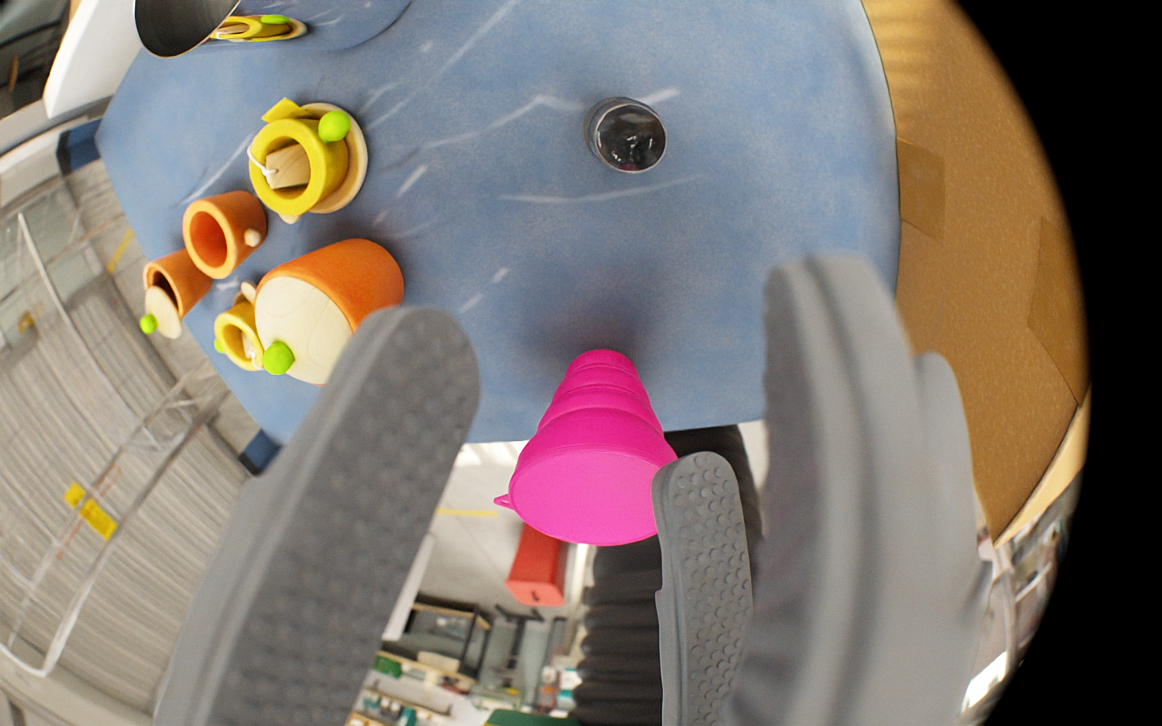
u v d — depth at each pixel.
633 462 0.137
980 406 0.057
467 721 2.939
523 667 3.324
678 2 0.089
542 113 0.145
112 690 1.113
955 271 0.066
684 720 0.062
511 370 0.249
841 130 0.095
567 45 0.120
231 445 2.830
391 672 3.378
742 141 0.123
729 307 0.178
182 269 0.227
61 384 1.483
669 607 0.078
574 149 0.152
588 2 0.102
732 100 0.112
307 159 0.163
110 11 0.068
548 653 3.196
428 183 0.181
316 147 0.143
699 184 0.144
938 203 0.064
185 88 0.154
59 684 0.620
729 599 0.074
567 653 1.293
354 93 0.153
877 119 0.078
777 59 0.089
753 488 0.473
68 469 1.457
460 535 2.592
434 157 0.171
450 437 0.061
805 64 0.083
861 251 0.126
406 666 3.471
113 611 1.462
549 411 0.183
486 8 0.114
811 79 0.086
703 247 0.163
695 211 0.153
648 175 0.150
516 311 0.219
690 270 0.173
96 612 1.324
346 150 0.166
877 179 0.098
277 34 0.083
